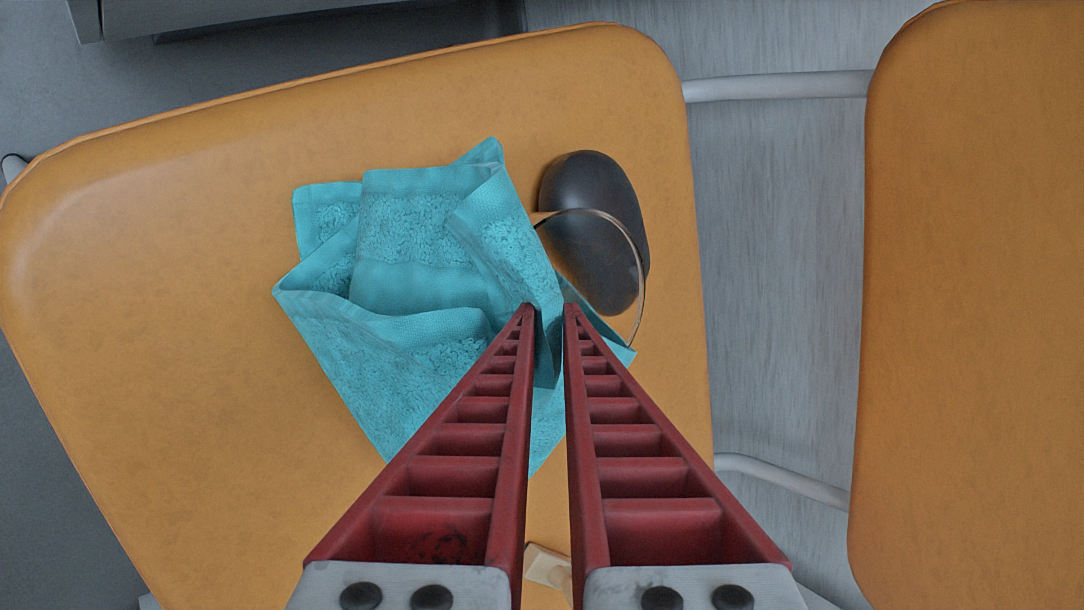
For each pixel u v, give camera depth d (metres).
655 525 0.081
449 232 0.223
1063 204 0.248
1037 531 0.304
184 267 0.269
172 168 0.258
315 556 0.070
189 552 0.298
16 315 0.236
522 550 0.103
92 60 0.570
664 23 0.598
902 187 0.324
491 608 0.063
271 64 0.674
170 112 0.274
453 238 0.222
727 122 0.578
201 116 0.269
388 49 0.747
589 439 0.100
